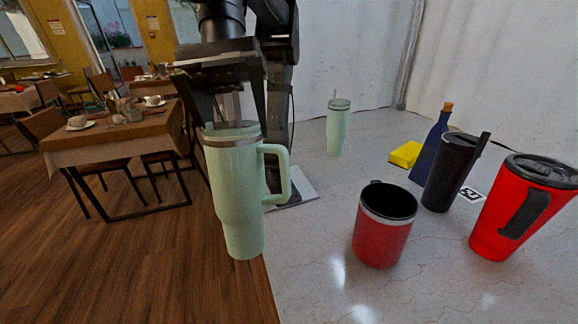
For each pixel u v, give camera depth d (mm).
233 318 1101
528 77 735
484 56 843
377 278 410
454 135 481
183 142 1872
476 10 821
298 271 429
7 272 1356
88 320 1110
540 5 661
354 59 1071
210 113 309
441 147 478
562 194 313
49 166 1325
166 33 4730
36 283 1289
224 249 1461
